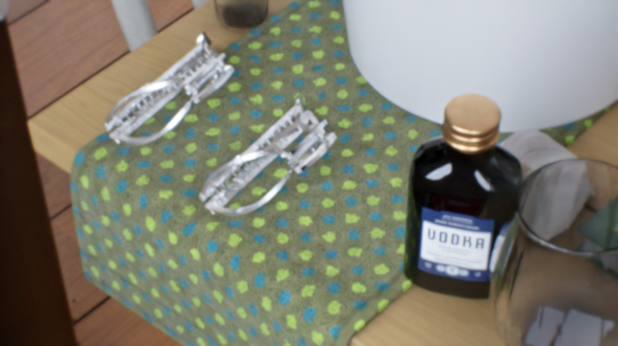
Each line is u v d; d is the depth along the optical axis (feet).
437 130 3.247
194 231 3.066
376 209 3.083
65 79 7.282
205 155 3.223
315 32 3.511
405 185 3.129
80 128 3.325
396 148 3.212
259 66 3.430
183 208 3.104
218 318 3.132
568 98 3.169
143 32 3.959
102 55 7.402
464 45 3.044
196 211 3.095
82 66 7.348
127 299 3.397
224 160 3.209
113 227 3.244
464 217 2.720
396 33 3.125
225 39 3.528
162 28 7.538
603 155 3.188
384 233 3.033
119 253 3.293
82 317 6.184
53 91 7.221
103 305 6.221
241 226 3.059
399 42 3.138
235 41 3.499
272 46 3.480
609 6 3.001
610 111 3.287
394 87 3.264
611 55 3.131
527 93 3.130
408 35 3.101
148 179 3.169
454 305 2.905
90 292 6.275
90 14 7.645
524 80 3.100
